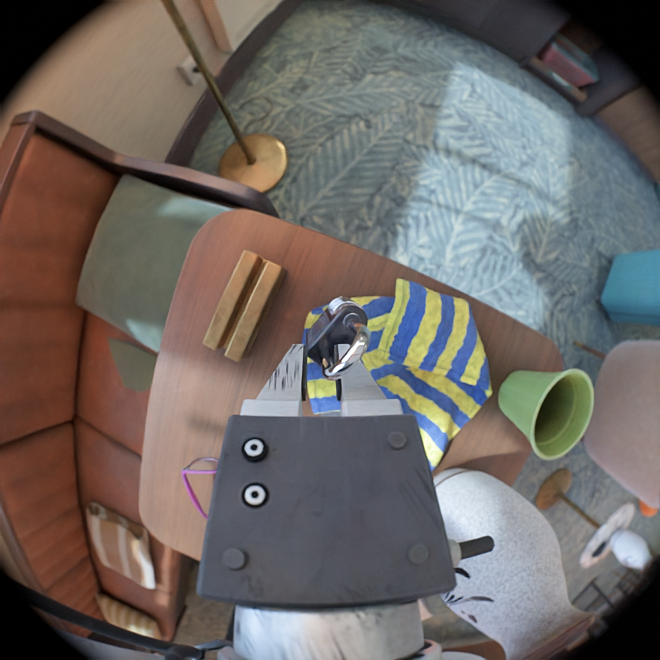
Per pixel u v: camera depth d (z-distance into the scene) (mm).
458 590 180
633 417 633
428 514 66
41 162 301
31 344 434
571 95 877
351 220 1049
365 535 62
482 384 335
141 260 494
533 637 94
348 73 964
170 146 853
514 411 311
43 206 359
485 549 69
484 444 374
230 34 625
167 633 816
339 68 959
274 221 335
